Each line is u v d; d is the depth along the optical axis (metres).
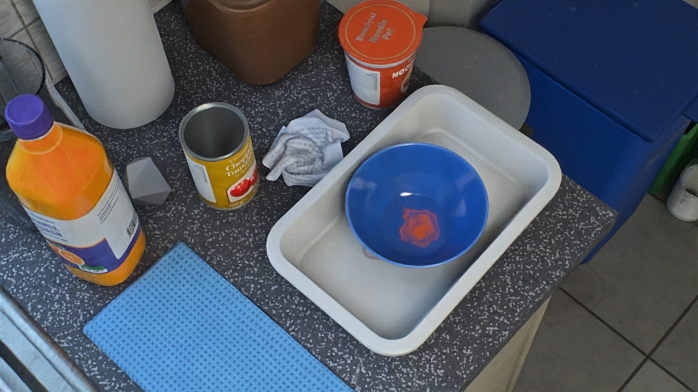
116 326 0.944
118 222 0.904
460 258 0.981
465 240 0.950
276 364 0.923
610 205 1.725
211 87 1.109
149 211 1.021
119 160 1.056
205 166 0.940
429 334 0.884
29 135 0.768
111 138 1.072
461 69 1.510
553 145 1.705
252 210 1.020
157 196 1.011
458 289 0.905
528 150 0.990
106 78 0.995
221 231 1.007
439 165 0.991
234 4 0.948
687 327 1.910
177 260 0.982
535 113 1.675
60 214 0.833
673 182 2.089
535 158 0.988
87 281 0.978
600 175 1.660
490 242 0.990
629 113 1.494
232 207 1.016
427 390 0.913
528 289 0.968
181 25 1.160
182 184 1.039
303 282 0.911
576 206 1.019
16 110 0.762
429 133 1.064
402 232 0.985
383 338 0.880
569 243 0.995
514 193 1.022
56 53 1.088
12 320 0.953
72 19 0.911
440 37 1.559
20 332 0.947
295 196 1.029
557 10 1.608
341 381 0.914
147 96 1.046
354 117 1.084
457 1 1.716
